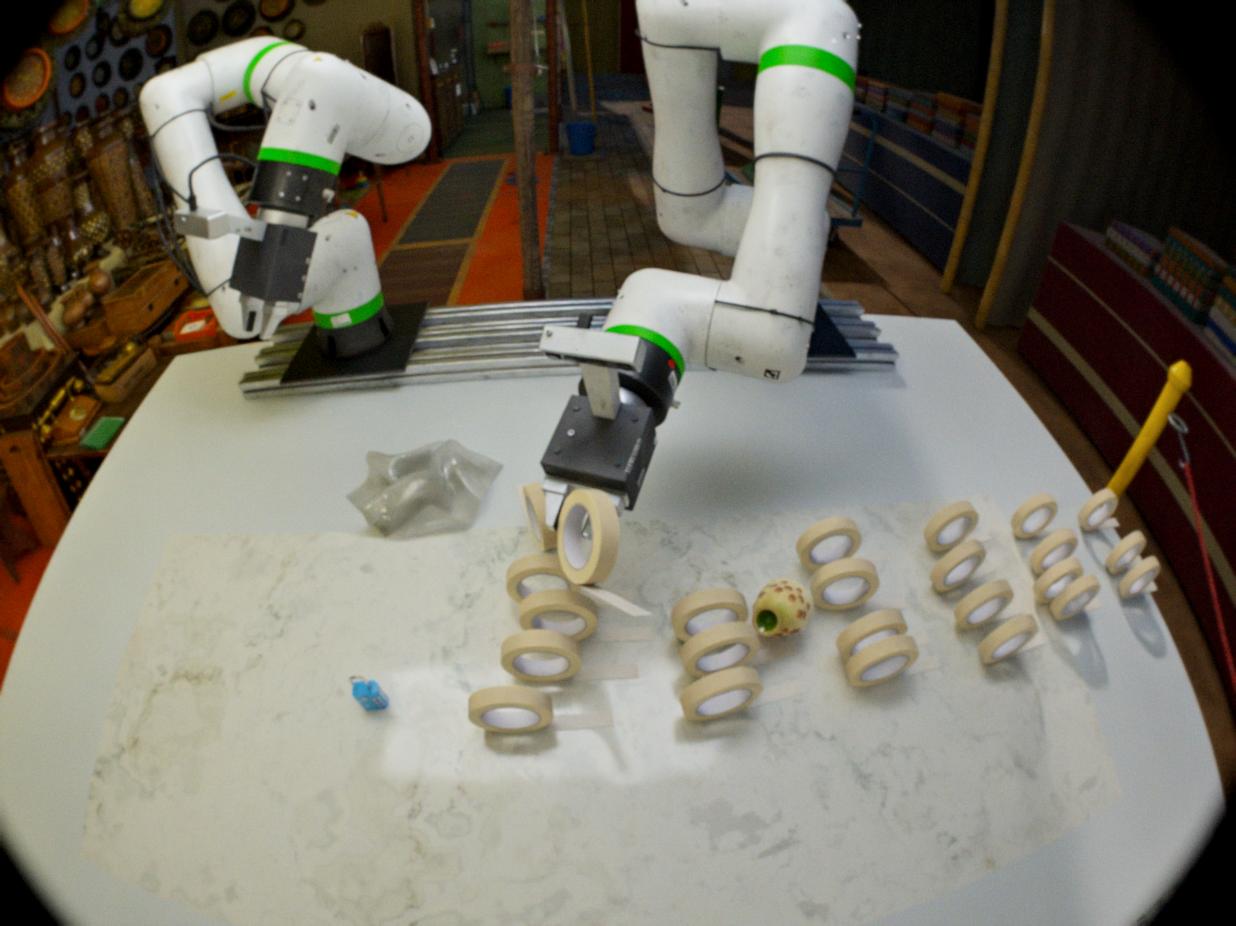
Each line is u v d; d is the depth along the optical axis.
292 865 0.425
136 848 0.386
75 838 0.361
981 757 0.502
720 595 0.587
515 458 0.857
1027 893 0.365
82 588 0.640
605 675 0.609
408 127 0.619
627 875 0.449
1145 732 0.464
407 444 0.880
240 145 4.282
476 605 0.674
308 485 0.815
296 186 0.520
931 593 0.672
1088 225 2.089
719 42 0.593
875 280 2.931
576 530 0.548
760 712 0.573
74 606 0.614
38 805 0.369
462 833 0.476
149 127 0.597
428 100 4.314
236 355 1.098
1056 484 0.812
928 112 2.971
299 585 0.683
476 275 2.865
